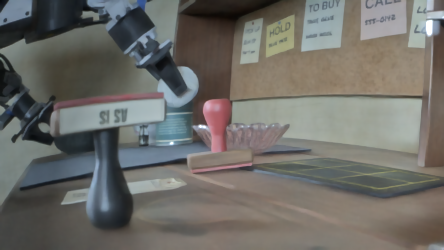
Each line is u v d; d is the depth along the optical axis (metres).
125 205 0.173
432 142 0.454
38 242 0.149
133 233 0.171
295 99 0.847
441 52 0.419
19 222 0.180
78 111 0.135
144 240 0.162
